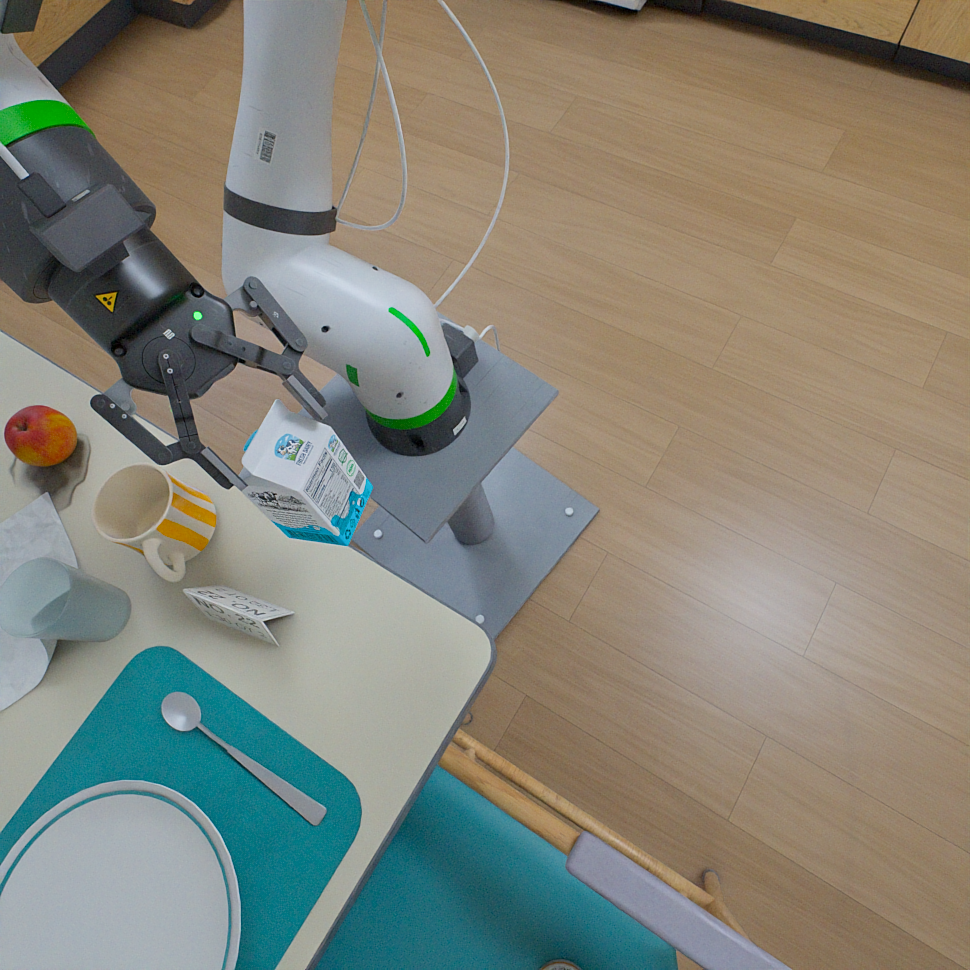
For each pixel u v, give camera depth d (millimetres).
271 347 1687
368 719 586
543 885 766
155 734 602
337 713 591
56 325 1808
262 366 428
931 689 1207
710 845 1157
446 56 2032
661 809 1188
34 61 2096
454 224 1768
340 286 686
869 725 1197
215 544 669
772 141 1746
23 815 588
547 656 1315
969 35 1585
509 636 1339
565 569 1377
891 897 1095
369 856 544
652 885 569
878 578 1293
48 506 708
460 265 1713
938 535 1309
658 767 1215
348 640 615
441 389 787
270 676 611
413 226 1783
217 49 2187
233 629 633
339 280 689
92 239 299
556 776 1230
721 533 1365
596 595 1349
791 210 1653
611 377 1535
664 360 1535
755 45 1890
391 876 795
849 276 1560
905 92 1756
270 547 660
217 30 2227
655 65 1908
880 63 1807
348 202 1847
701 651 1283
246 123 656
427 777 577
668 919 556
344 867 543
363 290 680
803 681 1239
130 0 2273
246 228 700
